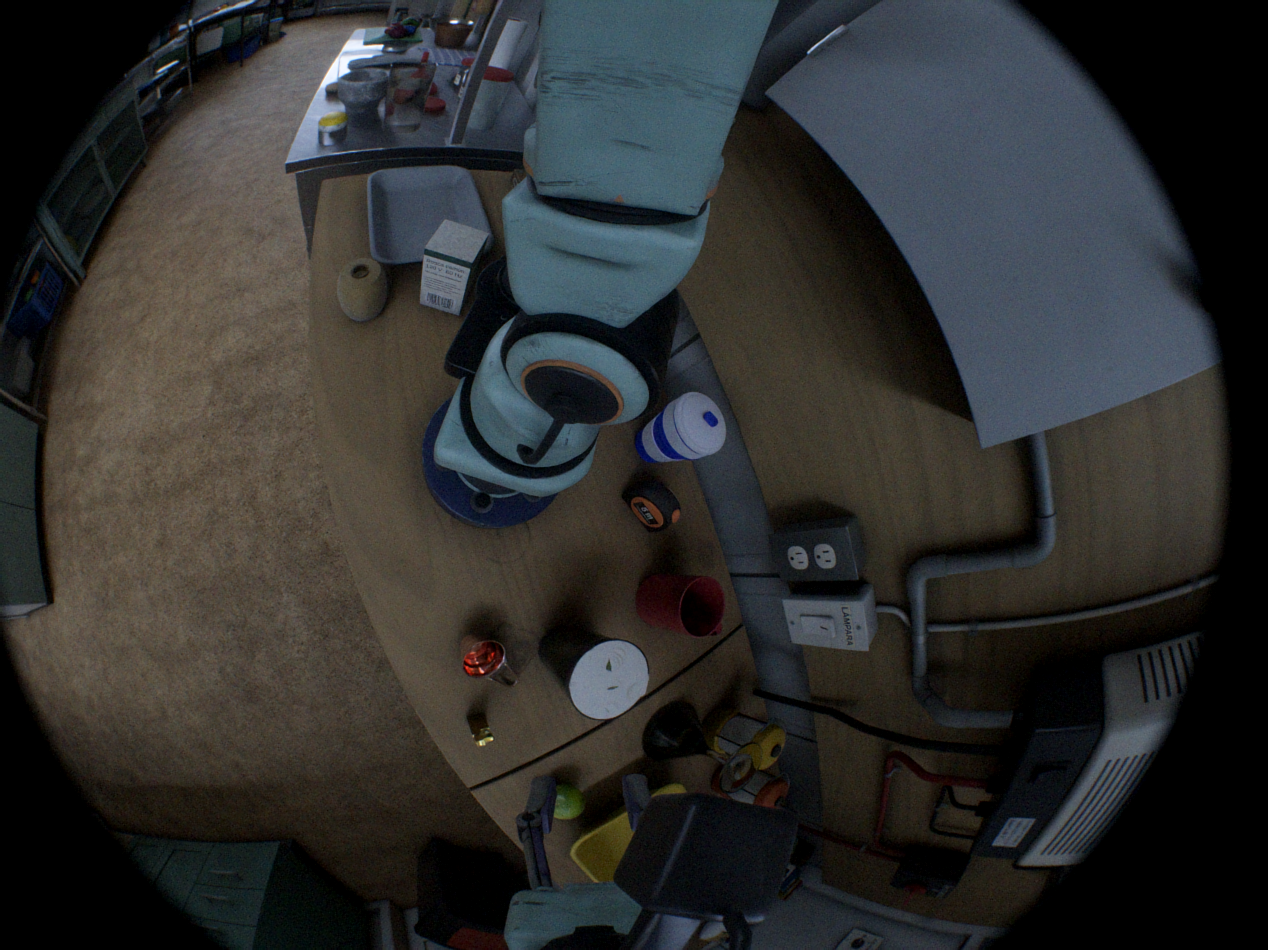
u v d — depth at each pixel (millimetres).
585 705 279
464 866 657
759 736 384
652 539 507
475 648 359
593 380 140
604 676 295
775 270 351
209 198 697
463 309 445
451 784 886
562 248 95
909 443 279
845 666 385
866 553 346
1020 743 97
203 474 722
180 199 565
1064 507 133
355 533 326
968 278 129
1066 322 74
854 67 102
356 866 516
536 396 161
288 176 973
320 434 326
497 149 532
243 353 860
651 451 491
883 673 331
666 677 465
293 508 902
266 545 822
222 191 742
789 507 433
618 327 129
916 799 241
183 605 570
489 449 238
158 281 574
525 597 403
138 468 533
